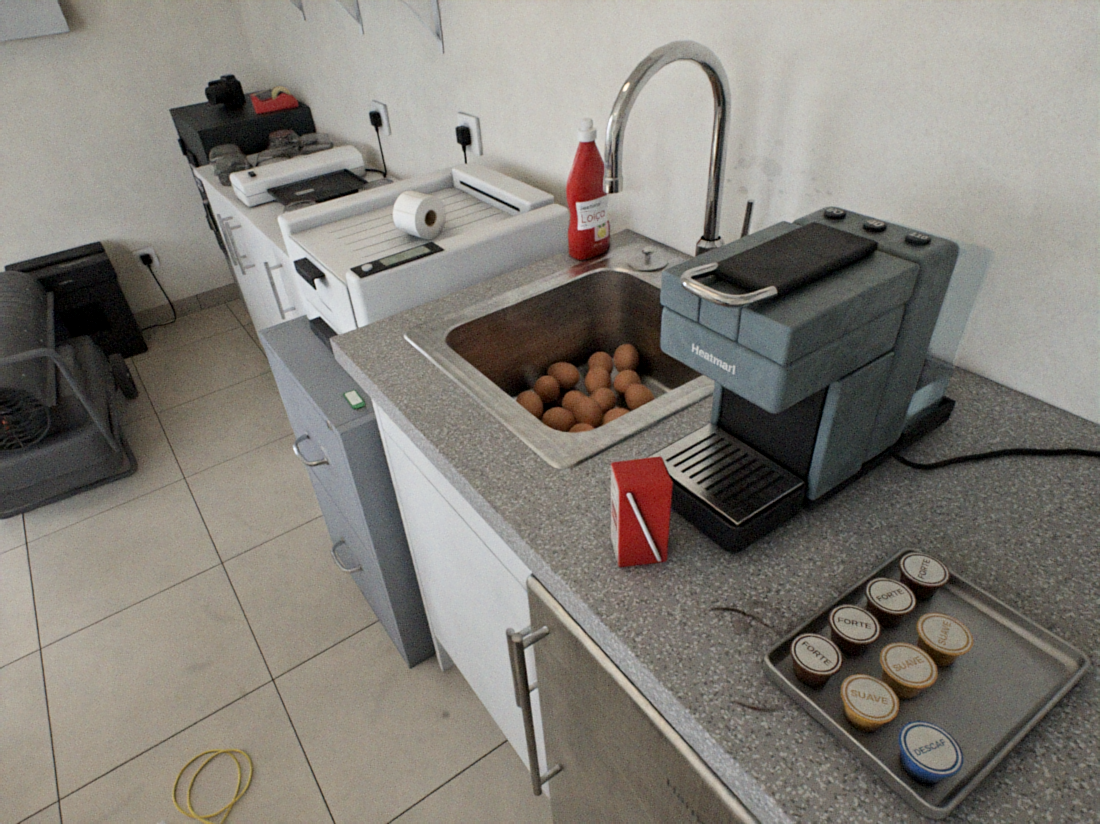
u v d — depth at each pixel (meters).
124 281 3.005
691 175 1.140
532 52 1.358
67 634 1.820
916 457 0.766
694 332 0.616
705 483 0.694
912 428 0.753
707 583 0.655
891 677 0.537
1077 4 0.665
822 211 0.691
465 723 1.533
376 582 1.550
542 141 1.444
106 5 2.554
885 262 0.596
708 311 0.591
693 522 0.699
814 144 0.938
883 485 0.737
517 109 1.473
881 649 0.584
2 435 1.947
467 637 1.284
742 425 0.741
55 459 2.046
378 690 1.615
